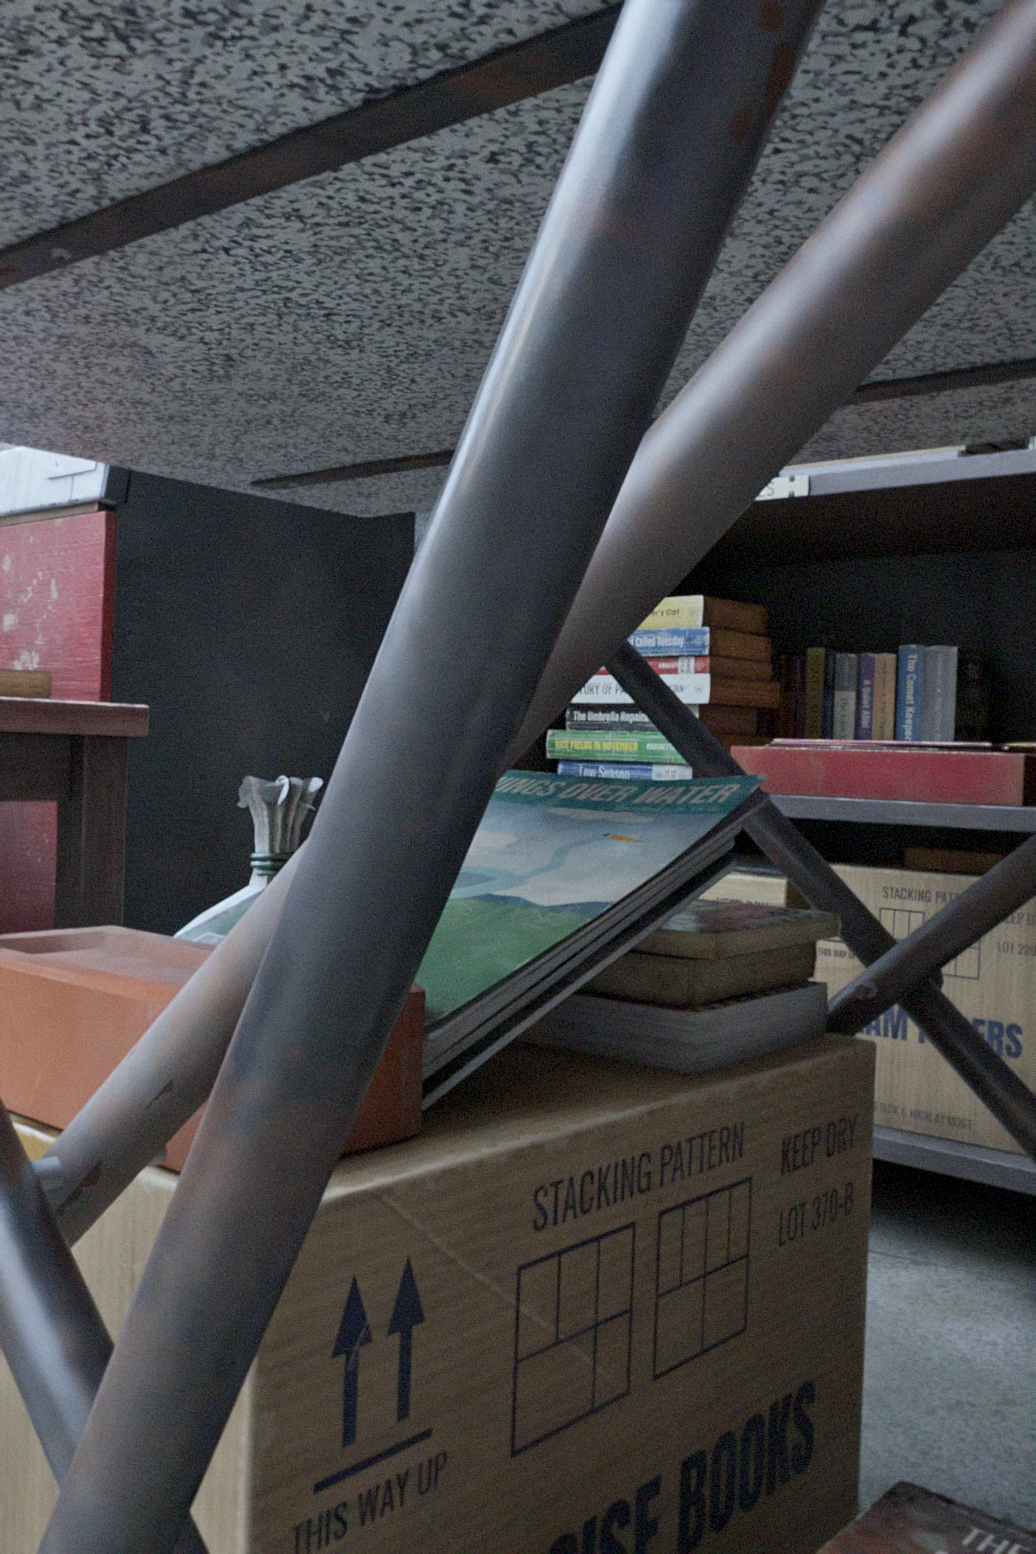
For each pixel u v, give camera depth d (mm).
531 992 631
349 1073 251
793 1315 724
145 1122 413
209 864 1561
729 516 295
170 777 1518
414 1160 524
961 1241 1443
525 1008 627
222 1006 384
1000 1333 1210
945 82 253
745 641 1627
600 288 204
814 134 472
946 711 1642
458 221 561
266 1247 261
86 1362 381
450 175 516
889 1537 603
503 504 215
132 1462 277
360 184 528
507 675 225
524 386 211
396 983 247
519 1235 555
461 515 218
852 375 275
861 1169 776
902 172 255
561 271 206
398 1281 505
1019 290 618
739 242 573
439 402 852
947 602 1790
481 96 445
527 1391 563
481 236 576
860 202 262
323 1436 480
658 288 205
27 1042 558
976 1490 944
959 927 816
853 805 1406
